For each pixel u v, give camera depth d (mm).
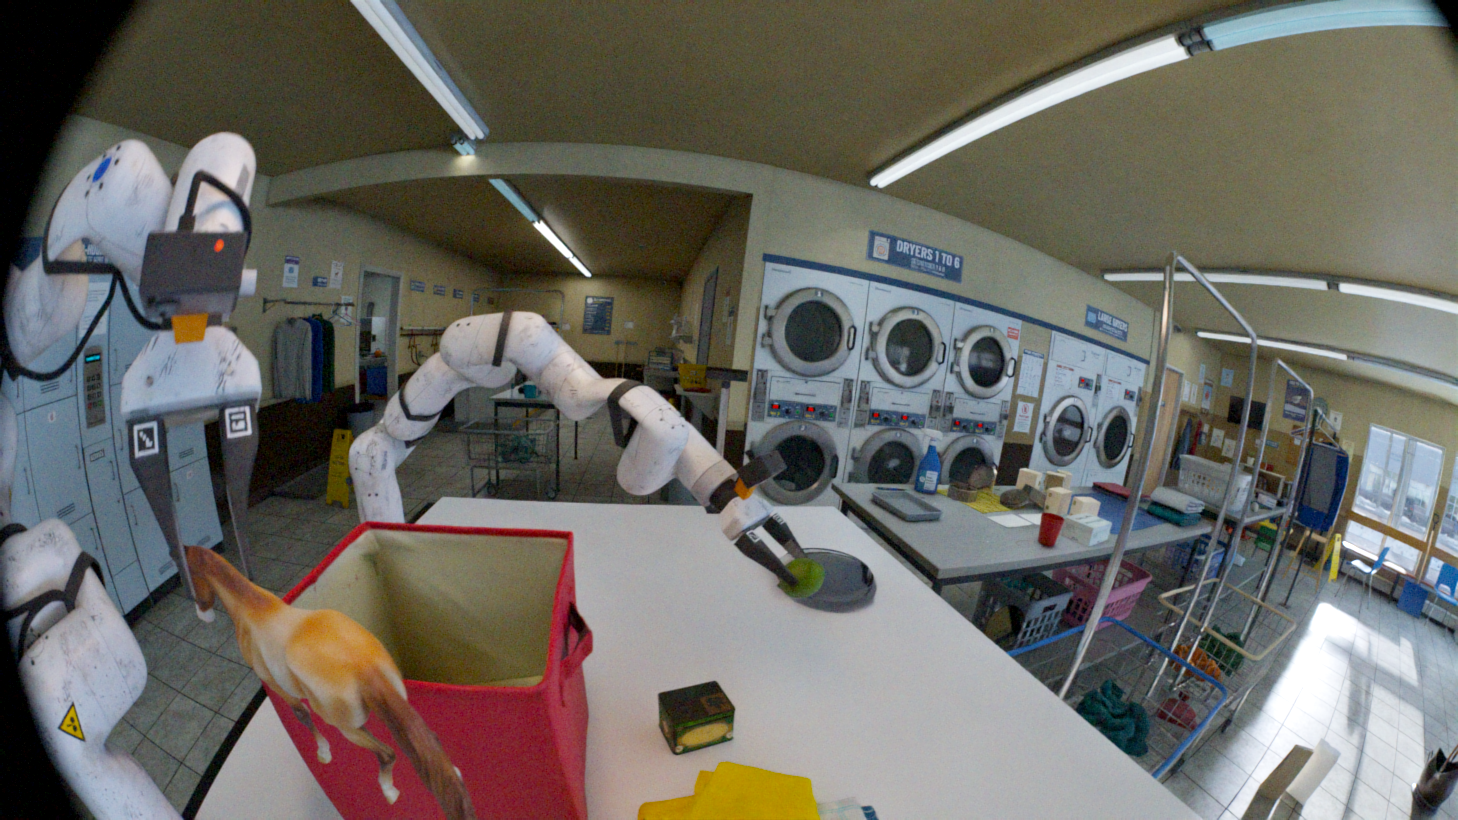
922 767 512
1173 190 1657
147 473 72
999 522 1543
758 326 3084
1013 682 695
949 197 2889
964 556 1225
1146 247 2609
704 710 521
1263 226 1450
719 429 1342
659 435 603
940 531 1409
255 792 174
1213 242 1994
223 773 155
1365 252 898
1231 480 906
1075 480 4400
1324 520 1909
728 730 537
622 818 389
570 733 338
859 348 3327
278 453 2369
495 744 242
